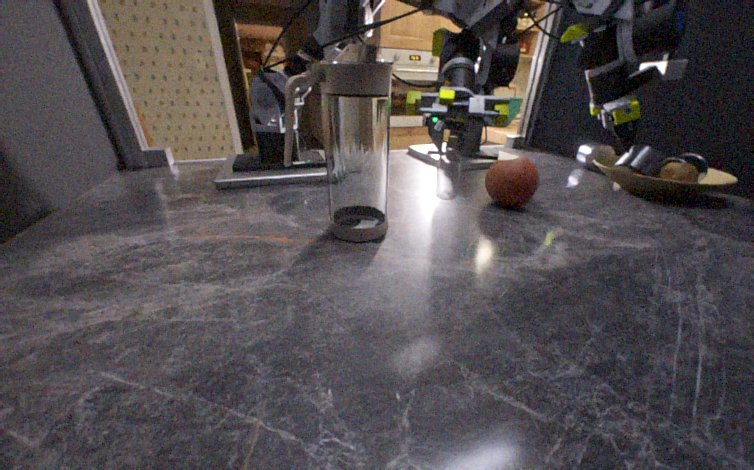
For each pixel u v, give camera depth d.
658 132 0.642
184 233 0.357
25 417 0.160
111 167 0.555
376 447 0.151
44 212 0.384
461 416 0.166
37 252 0.309
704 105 0.568
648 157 0.506
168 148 0.638
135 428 0.156
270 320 0.230
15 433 0.152
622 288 0.280
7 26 0.371
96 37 0.509
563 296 0.266
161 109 2.386
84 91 0.508
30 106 0.388
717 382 0.191
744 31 0.508
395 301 0.254
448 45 0.473
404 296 0.260
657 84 0.632
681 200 0.518
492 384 0.185
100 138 0.534
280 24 5.469
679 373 0.196
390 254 0.325
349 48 2.702
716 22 0.538
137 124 0.601
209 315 0.233
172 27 2.197
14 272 0.277
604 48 0.456
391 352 0.205
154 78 2.286
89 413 0.162
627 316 0.245
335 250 0.330
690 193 0.498
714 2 0.537
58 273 0.277
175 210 0.419
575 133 0.818
